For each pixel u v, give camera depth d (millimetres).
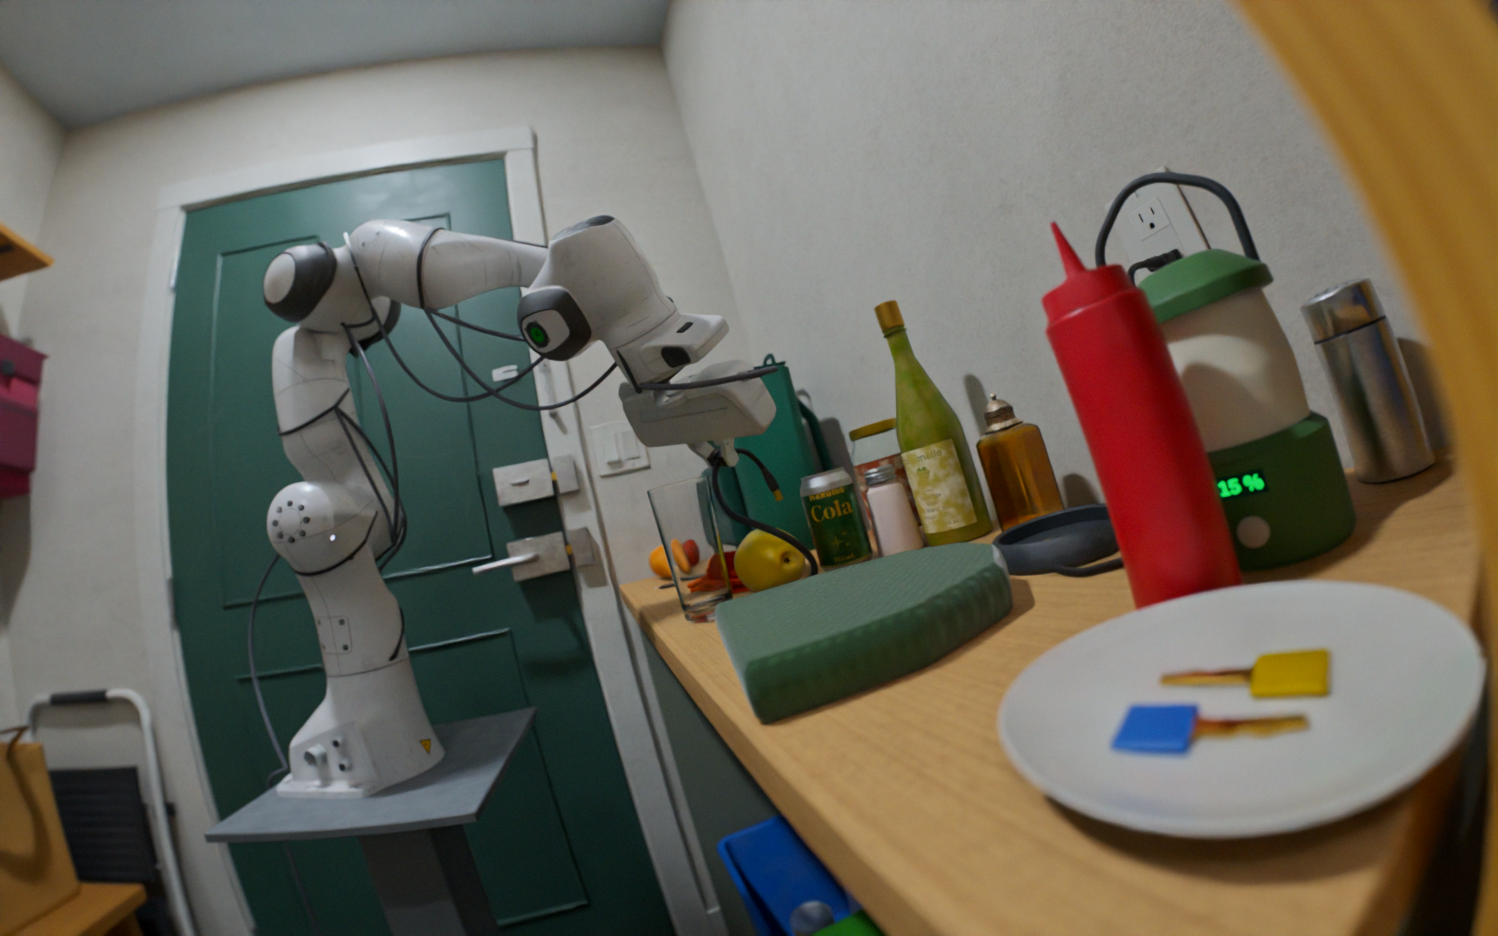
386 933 723
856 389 910
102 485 826
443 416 1104
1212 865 71
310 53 1202
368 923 721
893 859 119
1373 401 201
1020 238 531
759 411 531
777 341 1184
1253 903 57
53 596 716
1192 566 179
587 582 1062
